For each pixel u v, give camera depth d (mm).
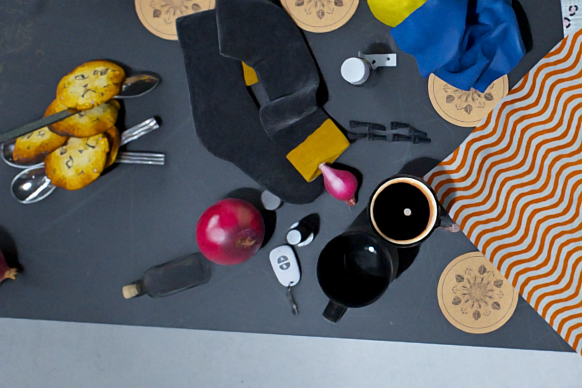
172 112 1039
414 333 1029
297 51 1030
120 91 1006
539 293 1029
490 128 1029
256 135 1031
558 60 1038
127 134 1023
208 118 1031
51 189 1029
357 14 1043
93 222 1035
